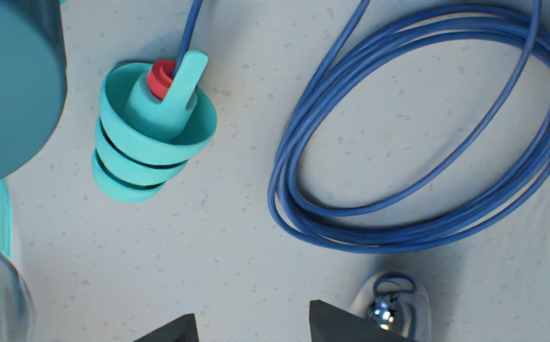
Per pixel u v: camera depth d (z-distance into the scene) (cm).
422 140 41.2
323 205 42.3
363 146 40.9
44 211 40.4
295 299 45.2
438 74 39.4
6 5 17.0
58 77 17.9
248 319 45.5
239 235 42.6
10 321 43.5
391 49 37.2
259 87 38.6
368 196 42.4
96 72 37.2
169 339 20.6
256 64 38.0
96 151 37.3
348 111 39.8
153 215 41.3
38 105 18.2
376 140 40.8
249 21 36.9
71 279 42.7
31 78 17.8
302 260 43.9
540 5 36.8
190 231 42.1
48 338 44.4
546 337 49.2
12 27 17.2
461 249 45.0
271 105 39.1
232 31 37.0
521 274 46.4
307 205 41.5
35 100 18.1
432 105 40.2
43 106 18.2
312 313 21.3
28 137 18.5
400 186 42.4
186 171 40.3
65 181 39.7
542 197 43.9
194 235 42.3
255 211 42.0
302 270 44.3
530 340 49.1
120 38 36.5
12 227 40.7
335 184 41.8
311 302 22.3
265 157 40.5
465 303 47.0
